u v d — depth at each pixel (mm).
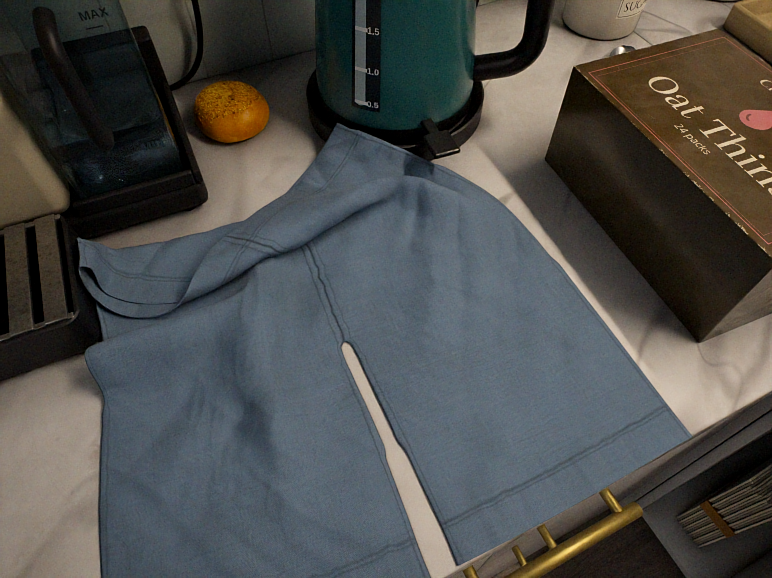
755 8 650
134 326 413
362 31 436
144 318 417
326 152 512
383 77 460
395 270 444
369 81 465
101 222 447
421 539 330
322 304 425
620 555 1144
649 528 1175
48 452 360
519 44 494
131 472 350
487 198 491
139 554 323
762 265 336
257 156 526
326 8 447
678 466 936
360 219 476
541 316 420
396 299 427
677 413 377
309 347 403
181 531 330
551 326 414
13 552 325
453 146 474
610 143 430
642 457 357
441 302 426
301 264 448
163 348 374
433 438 364
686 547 1064
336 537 328
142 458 355
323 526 330
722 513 961
